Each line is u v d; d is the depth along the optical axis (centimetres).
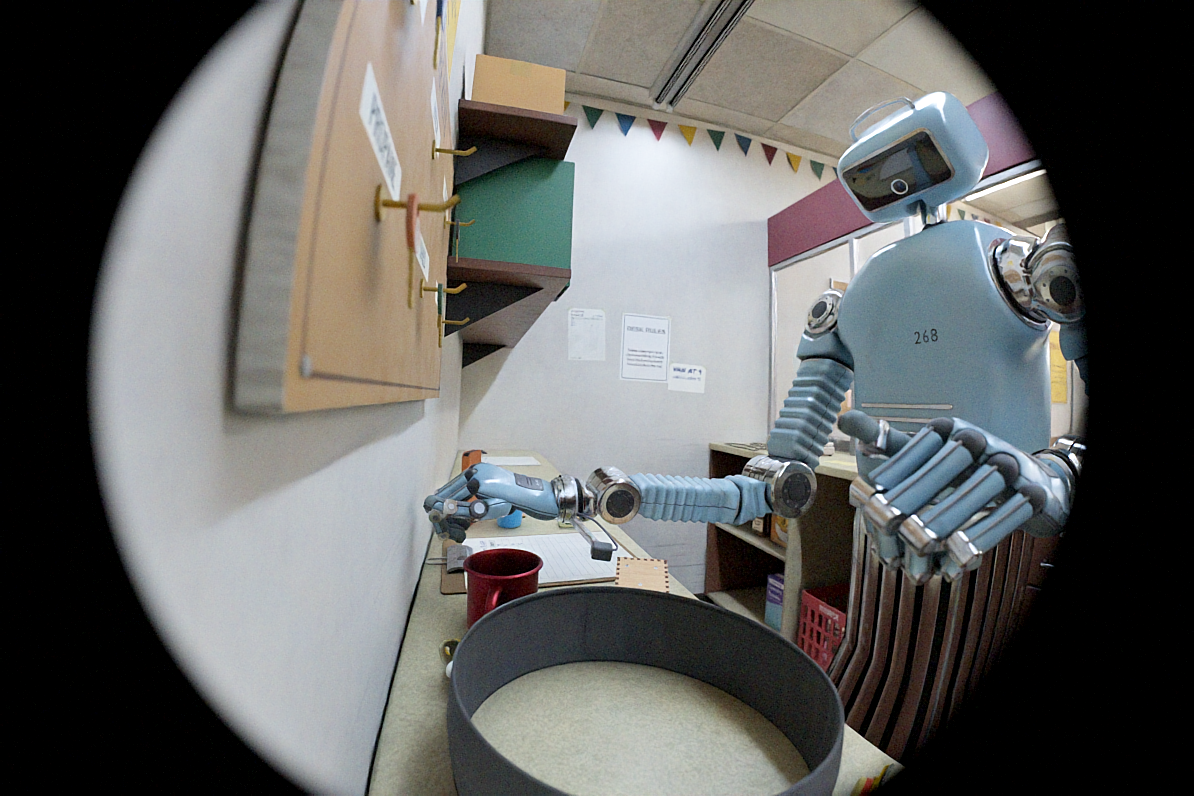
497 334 165.6
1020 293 40.6
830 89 208.3
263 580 14.1
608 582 62.2
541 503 56.1
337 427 23.2
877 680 51.6
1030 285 39.5
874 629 55.2
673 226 239.4
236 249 11.9
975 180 48.2
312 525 19.4
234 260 11.8
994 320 42.9
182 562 9.4
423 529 68.9
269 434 14.9
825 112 227.8
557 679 39.0
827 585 178.5
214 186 10.3
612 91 225.6
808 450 68.4
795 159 262.3
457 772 23.4
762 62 195.4
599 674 40.0
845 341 66.5
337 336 16.4
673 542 232.8
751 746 30.1
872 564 56.4
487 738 30.6
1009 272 41.2
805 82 205.8
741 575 238.3
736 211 250.2
